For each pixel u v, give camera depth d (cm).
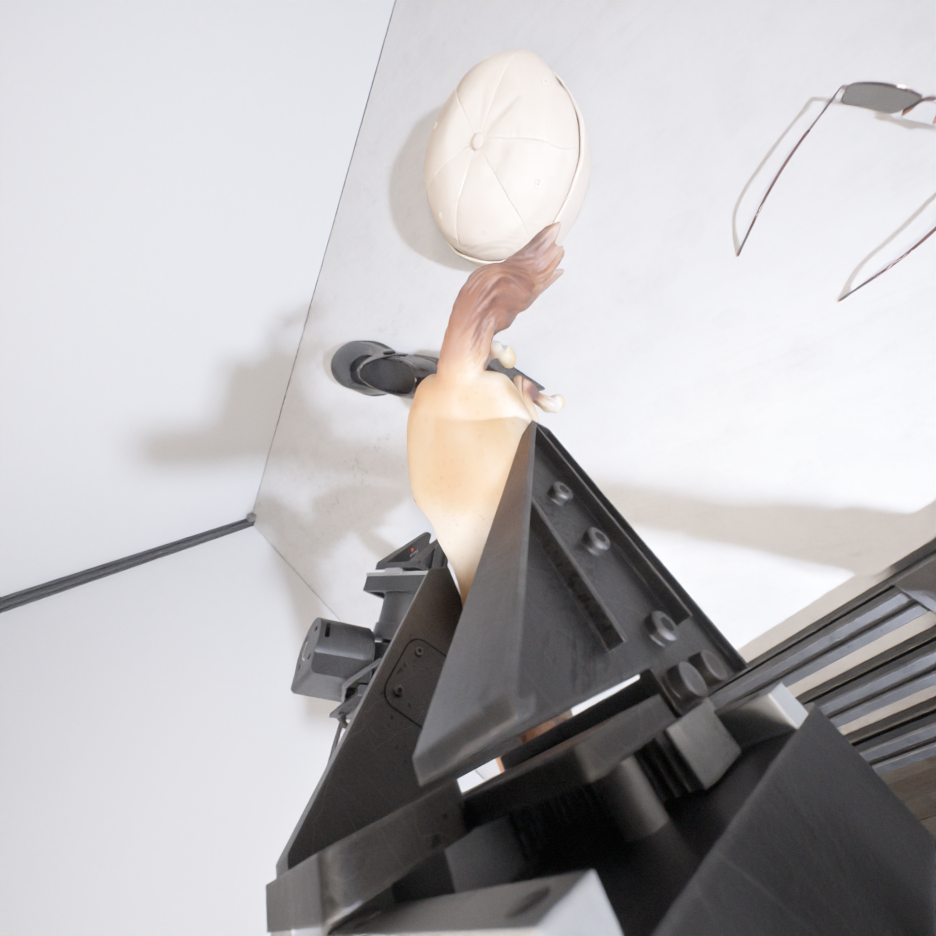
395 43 51.7
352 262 63.8
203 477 77.7
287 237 59.4
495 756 11.6
